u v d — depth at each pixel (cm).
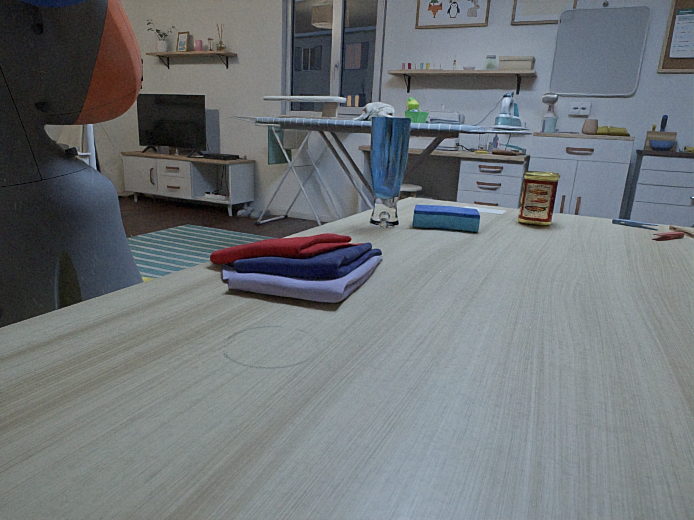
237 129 479.6
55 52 60.6
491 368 30.7
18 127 62.7
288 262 43.7
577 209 321.3
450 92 383.6
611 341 35.7
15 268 65.2
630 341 35.9
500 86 366.8
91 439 22.0
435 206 78.2
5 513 17.7
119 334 32.8
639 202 309.6
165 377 27.7
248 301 40.1
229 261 48.2
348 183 439.8
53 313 35.7
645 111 330.6
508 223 82.2
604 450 23.1
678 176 297.6
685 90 318.6
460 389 28.0
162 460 20.9
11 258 65.3
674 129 325.8
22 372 27.4
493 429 24.3
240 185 463.4
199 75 485.3
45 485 19.2
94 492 18.9
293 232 406.5
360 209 382.7
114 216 73.0
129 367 28.6
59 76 62.1
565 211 328.3
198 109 468.2
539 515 18.9
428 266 53.3
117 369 28.3
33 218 64.7
